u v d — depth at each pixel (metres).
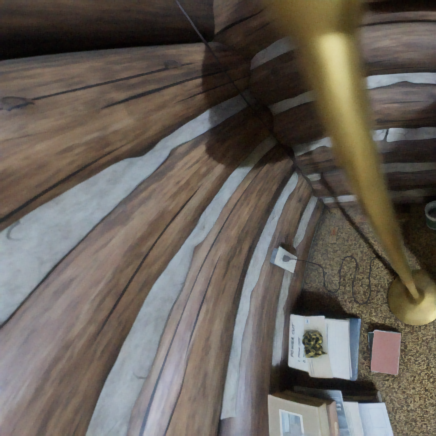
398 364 0.459
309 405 0.220
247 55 0.174
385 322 0.576
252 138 0.316
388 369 0.438
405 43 0.272
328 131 0.053
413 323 0.565
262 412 0.169
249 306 0.307
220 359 0.145
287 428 0.158
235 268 0.271
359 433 0.230
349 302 0.613
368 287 0.656
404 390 0.416
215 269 0.206
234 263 0.269
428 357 0.498
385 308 0.609
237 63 0.163
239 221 0.302
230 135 0.230
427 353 0.508
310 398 0.265
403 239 0.794
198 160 0.155
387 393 0.404
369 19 0.205
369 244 0.775
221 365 0.142
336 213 0.884
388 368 0.441
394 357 0.467
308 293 0.616
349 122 0.051
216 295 0.192
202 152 0.161
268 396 0.200
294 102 0.376
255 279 0.359
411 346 0.524
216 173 0.212
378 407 0.314
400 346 0.522
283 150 0.486
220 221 0.242
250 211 0.346
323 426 0.193
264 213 0.416
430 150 0.624
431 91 0.422
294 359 0.349
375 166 0.077
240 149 0.279
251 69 0.210
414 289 0.402
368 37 0.245
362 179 0.078
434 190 0.873
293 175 0.599
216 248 0.219
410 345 0.526
